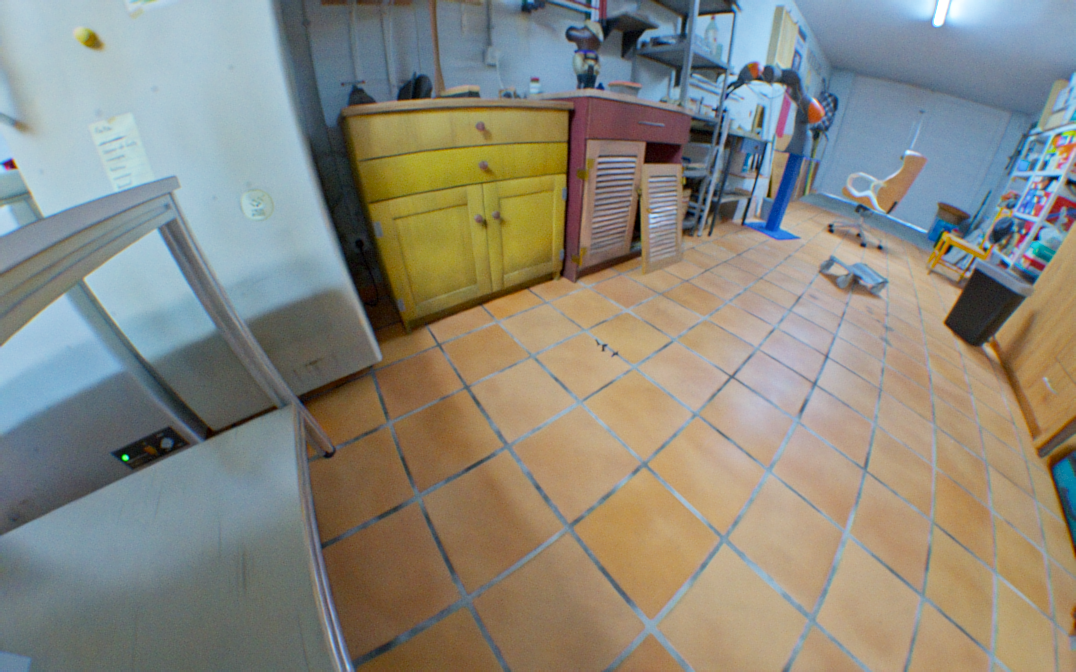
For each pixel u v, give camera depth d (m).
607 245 1.449
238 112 0.397
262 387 0.510
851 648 0.322
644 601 0.471
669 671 0.368
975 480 0.503
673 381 0.944
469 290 1.180
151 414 0.502
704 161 2.427
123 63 0.223
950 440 0.637
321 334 0.741
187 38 0.273
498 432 0.797
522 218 1.157
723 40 1.751
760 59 2.137
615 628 0.436
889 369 0.950
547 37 1.149
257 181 0.483
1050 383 0.509
